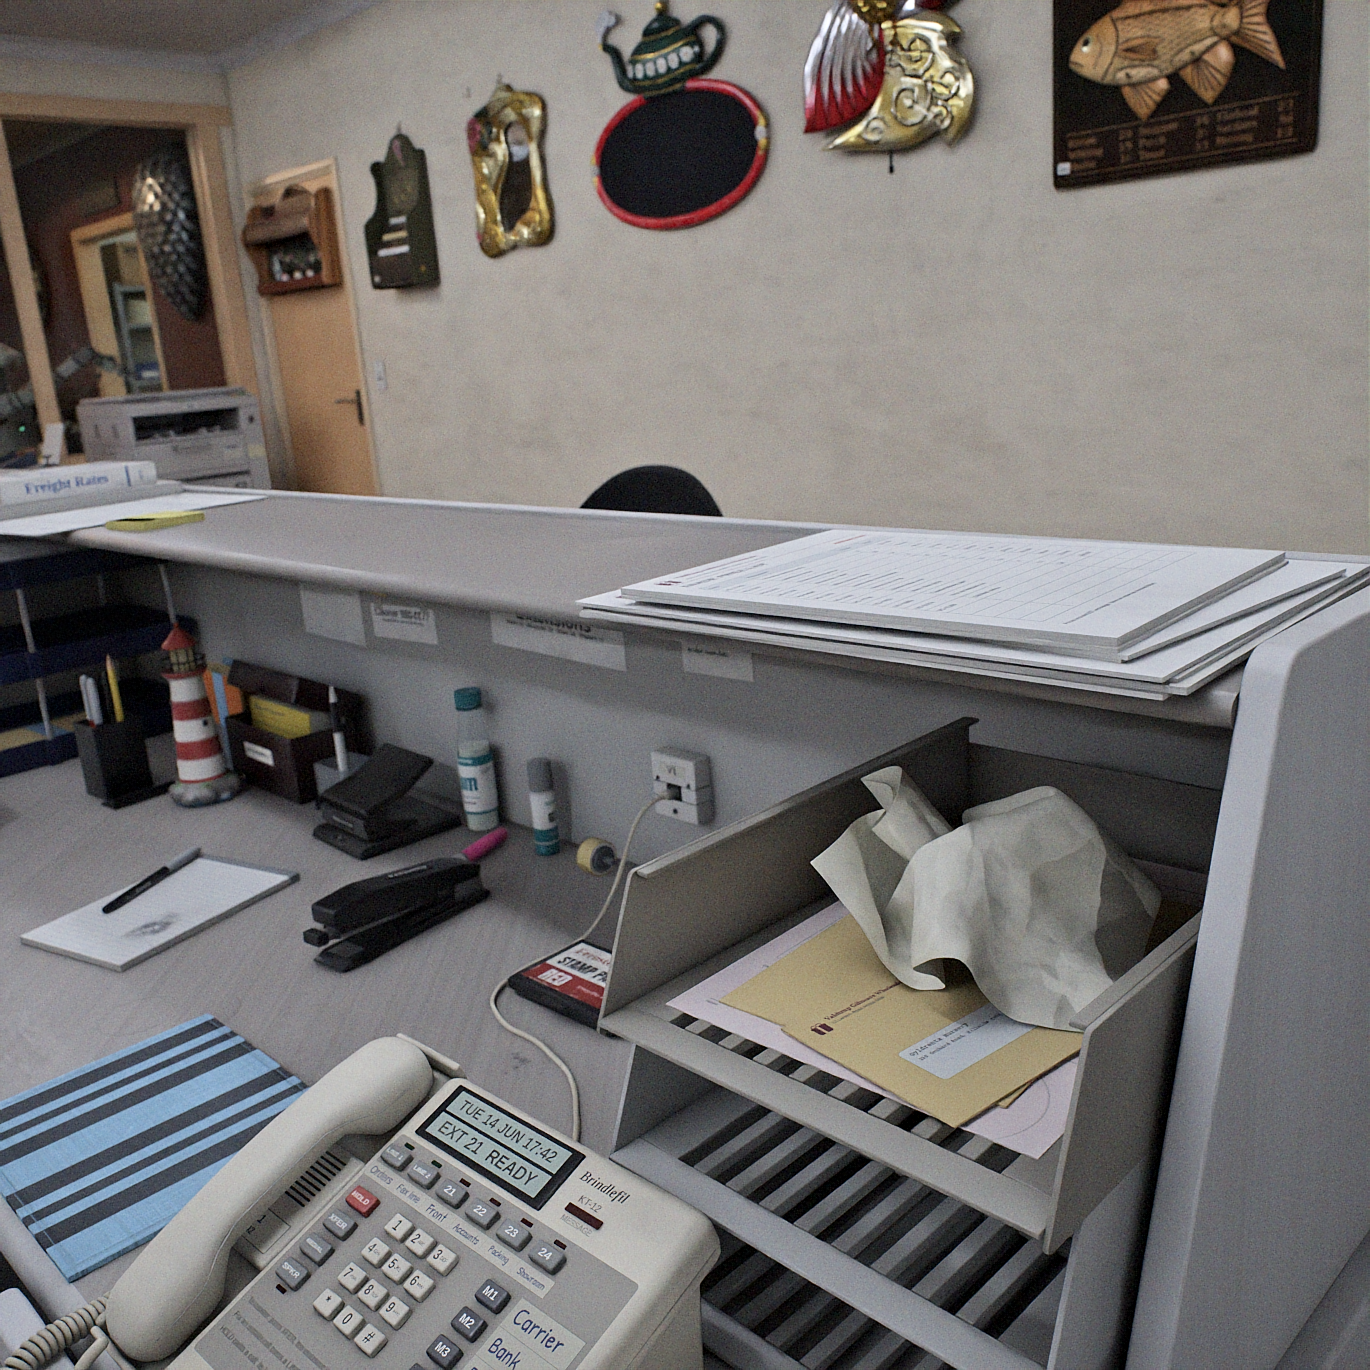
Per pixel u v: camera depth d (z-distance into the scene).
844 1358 0.642
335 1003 1.041
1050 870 0.644
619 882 1.229
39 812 1.571
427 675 1.459
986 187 3.323
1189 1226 0.513
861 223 3.624
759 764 1.100
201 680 1.539
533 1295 0.590
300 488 6.369
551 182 4.510
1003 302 3.365
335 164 5.438
